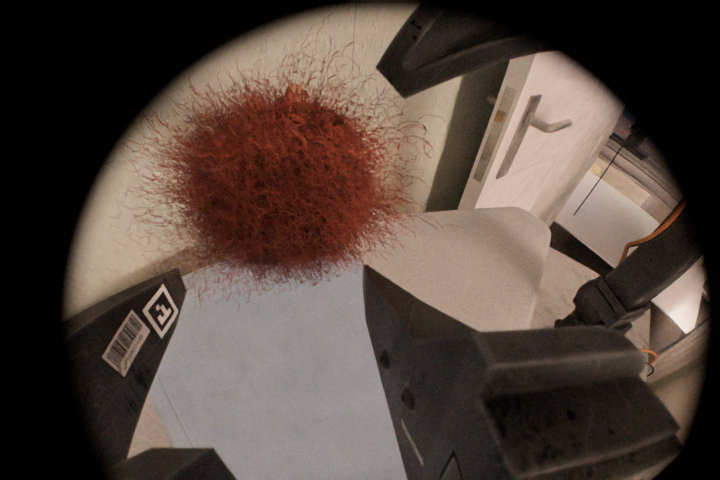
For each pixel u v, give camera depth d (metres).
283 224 0.082
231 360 0.303
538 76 0.401
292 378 0.300
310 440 0.270
